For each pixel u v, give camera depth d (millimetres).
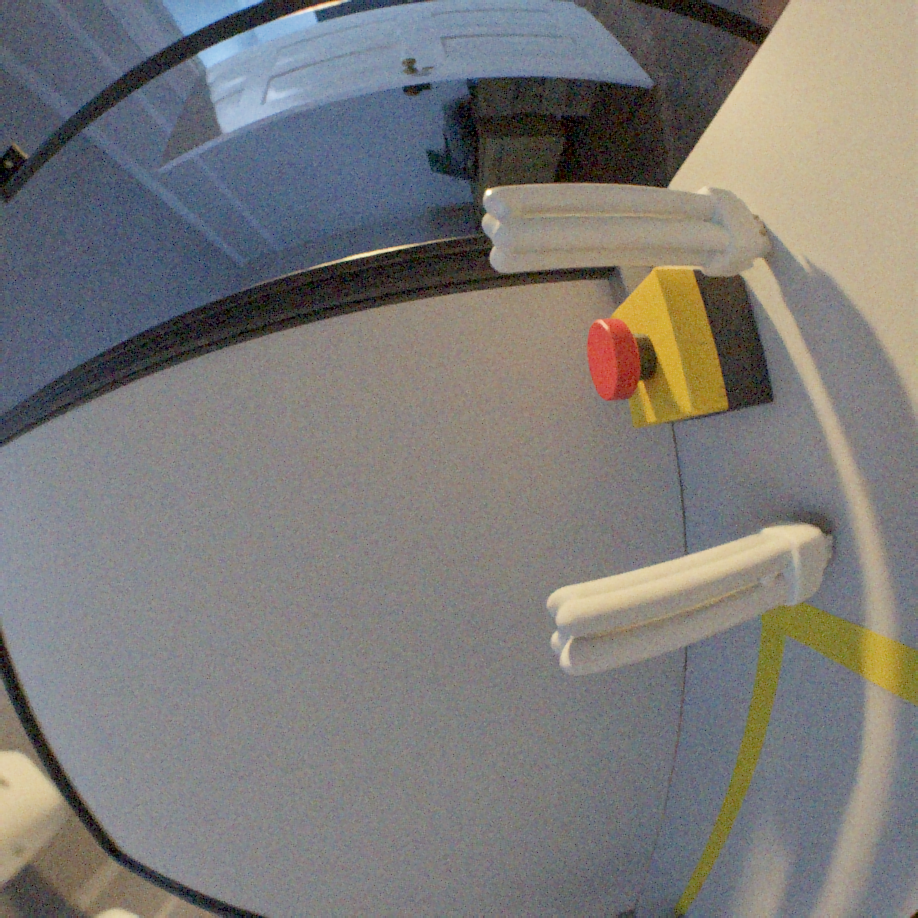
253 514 265
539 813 246
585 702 251
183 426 270
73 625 270
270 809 255
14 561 278
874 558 82
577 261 129
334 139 1869
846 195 63
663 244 114
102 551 270
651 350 167
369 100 1591
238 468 266
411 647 257
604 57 892
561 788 247
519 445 260
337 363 266
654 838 238
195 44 141
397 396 264
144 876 223
